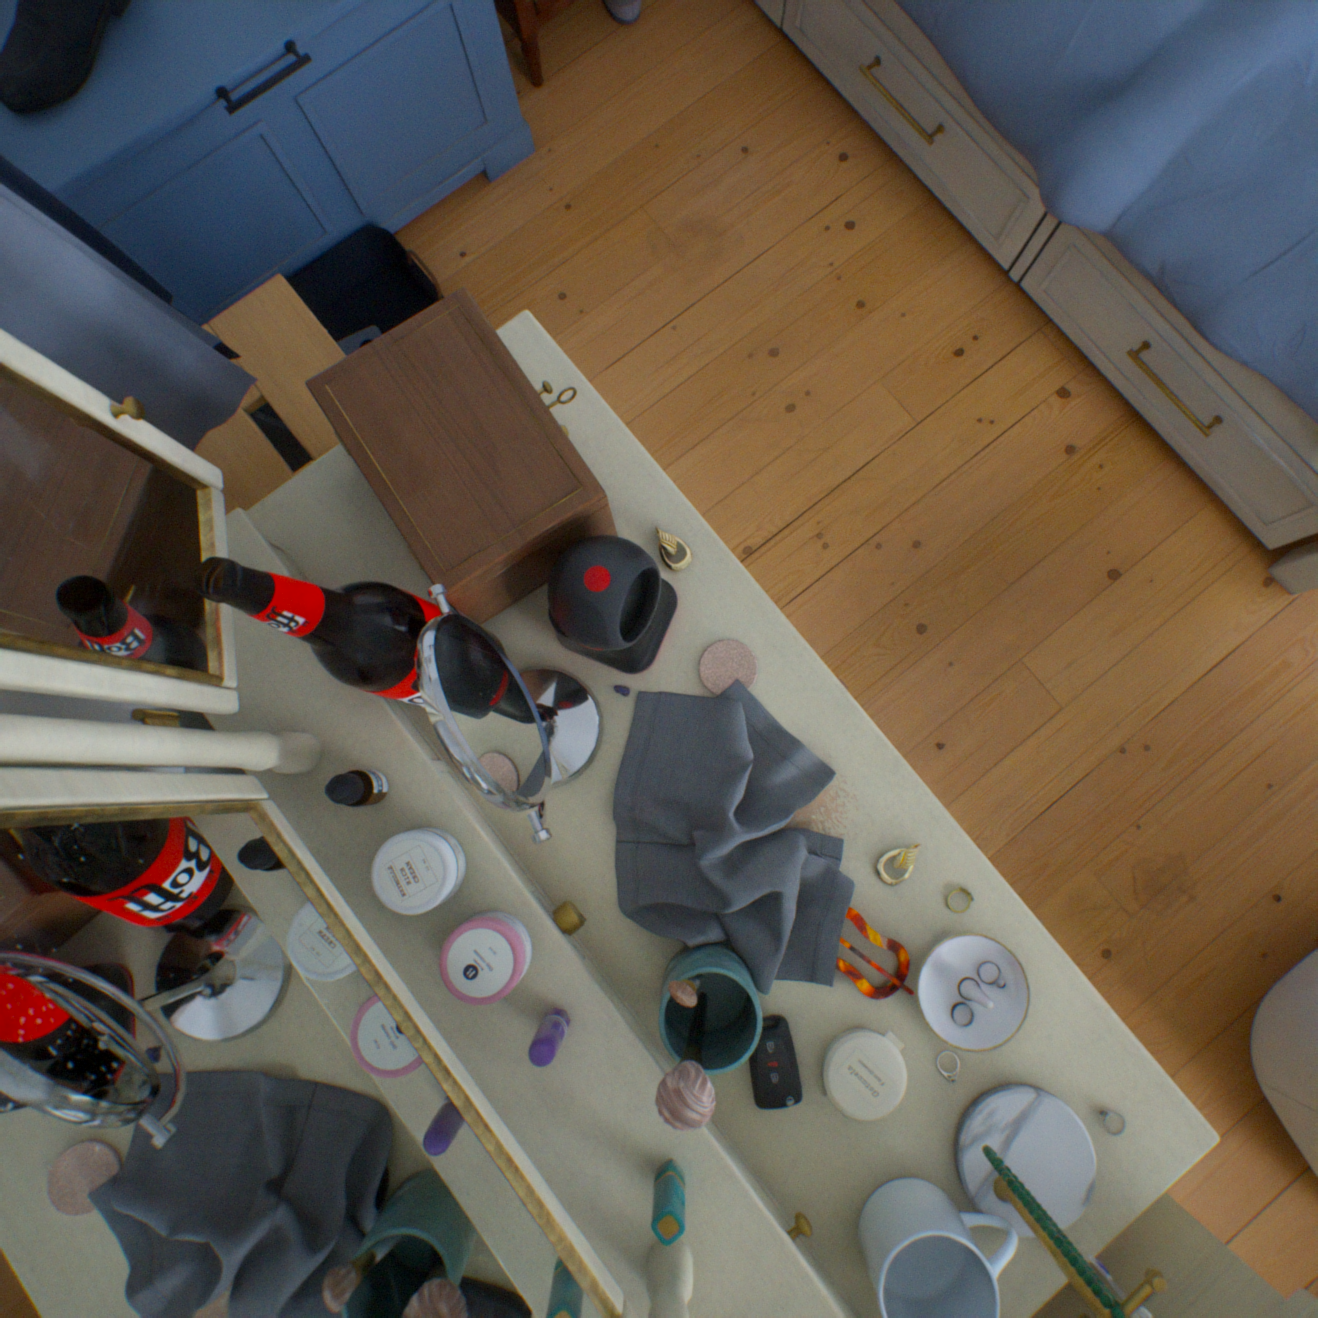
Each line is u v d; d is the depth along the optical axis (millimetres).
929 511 1583
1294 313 1164
